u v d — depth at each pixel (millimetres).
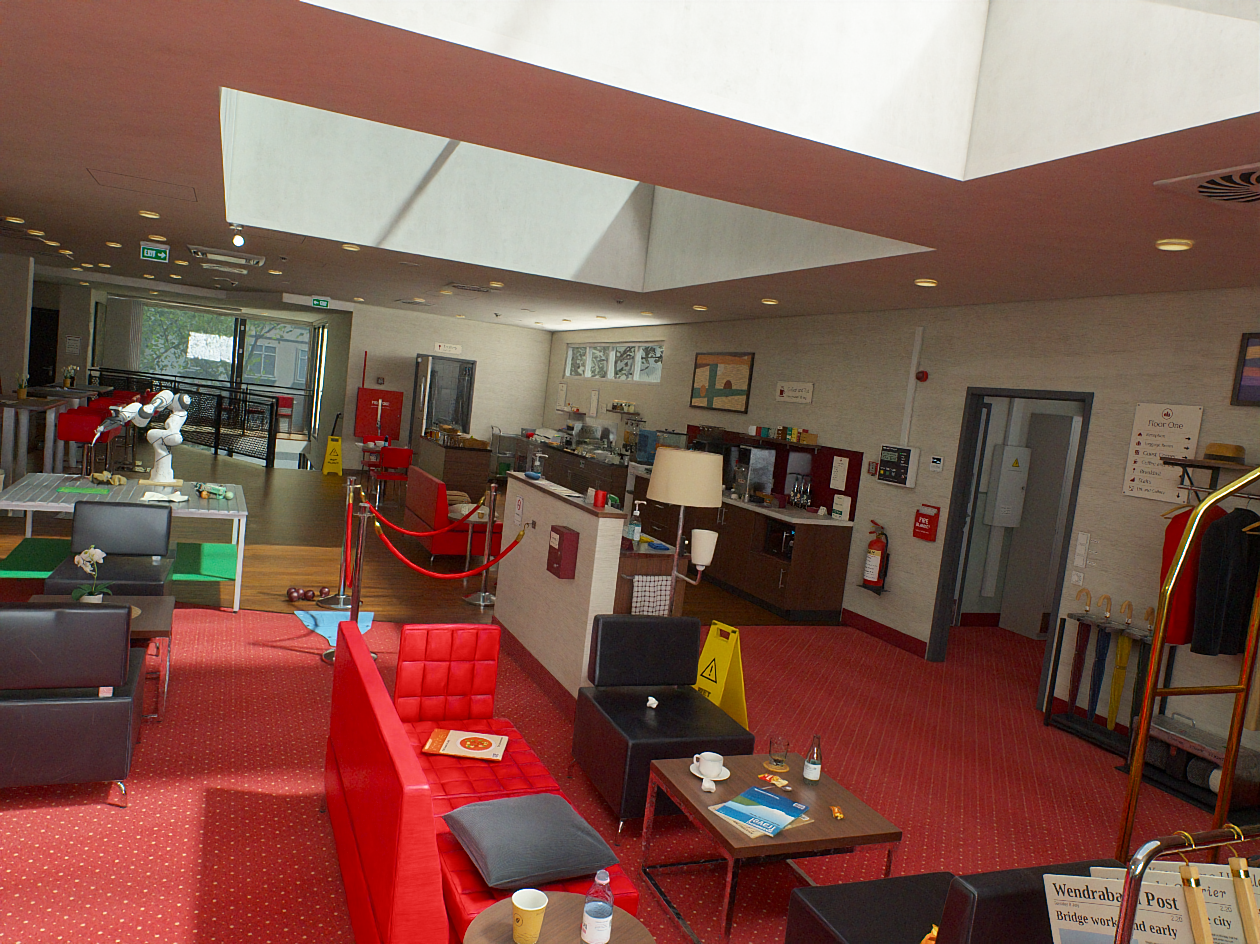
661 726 3661
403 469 14963
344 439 14522
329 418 16516
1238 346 4951
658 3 2943
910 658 6918
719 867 3430
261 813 3433
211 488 6259
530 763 3159
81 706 3254
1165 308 5356
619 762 3529
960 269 5413
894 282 6177
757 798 3020
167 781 3598
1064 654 5822
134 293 16627
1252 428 4852
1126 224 3909
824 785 3227
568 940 2012
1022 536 8316
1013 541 8407
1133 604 5409
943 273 5613
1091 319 5815
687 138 3400
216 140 4325
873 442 7692
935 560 6929
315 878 3043
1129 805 2984
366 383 14547
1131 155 3007
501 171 7777
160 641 4107
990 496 8194
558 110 3243
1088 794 4592
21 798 3338
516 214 7877
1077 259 4742
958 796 4372
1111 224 3939
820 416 8408
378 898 2295
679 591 4955
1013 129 3319
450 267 8249
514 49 2777
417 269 8714
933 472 7015
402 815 2122
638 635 4016
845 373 8111
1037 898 2013
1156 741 4935
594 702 3853
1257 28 2533
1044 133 3188
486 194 7750
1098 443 5704
